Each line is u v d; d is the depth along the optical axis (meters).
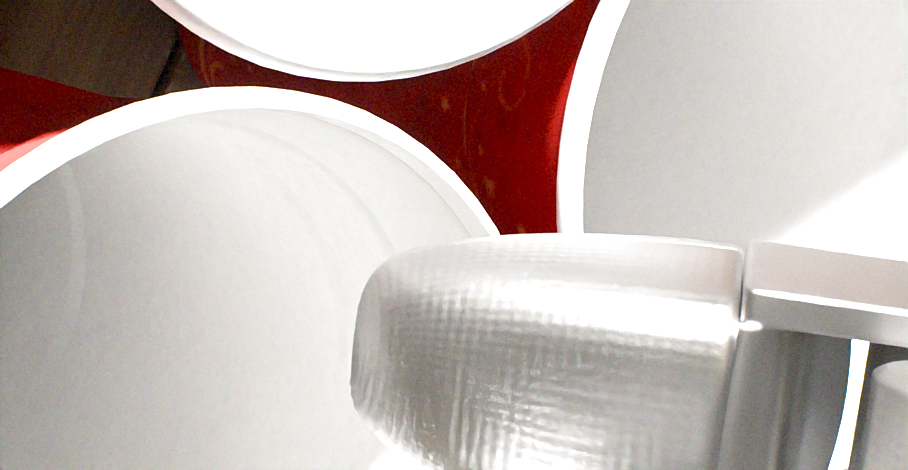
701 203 0.341
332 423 0.288
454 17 0.256
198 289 0.305
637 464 0.213
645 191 0.347
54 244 0.327
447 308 0.216
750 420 0.213
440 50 0.251
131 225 0.313
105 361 0.319
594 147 0.357
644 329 0.211
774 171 0.336
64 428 0.318
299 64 0.240
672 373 0.211
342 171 0.262
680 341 0.211
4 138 0.248
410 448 0.220
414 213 0.262
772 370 0.212
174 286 0.309
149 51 0.358
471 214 0.257
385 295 0.219
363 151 0.254
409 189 0.258
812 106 0.335
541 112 0.272
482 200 0.289
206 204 0.295
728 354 0.210
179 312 0.309
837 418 0.225
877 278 0.216
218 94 0.236
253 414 0.297
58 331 0.326
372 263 0.274
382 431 0.222
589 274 0.215
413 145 0.250
